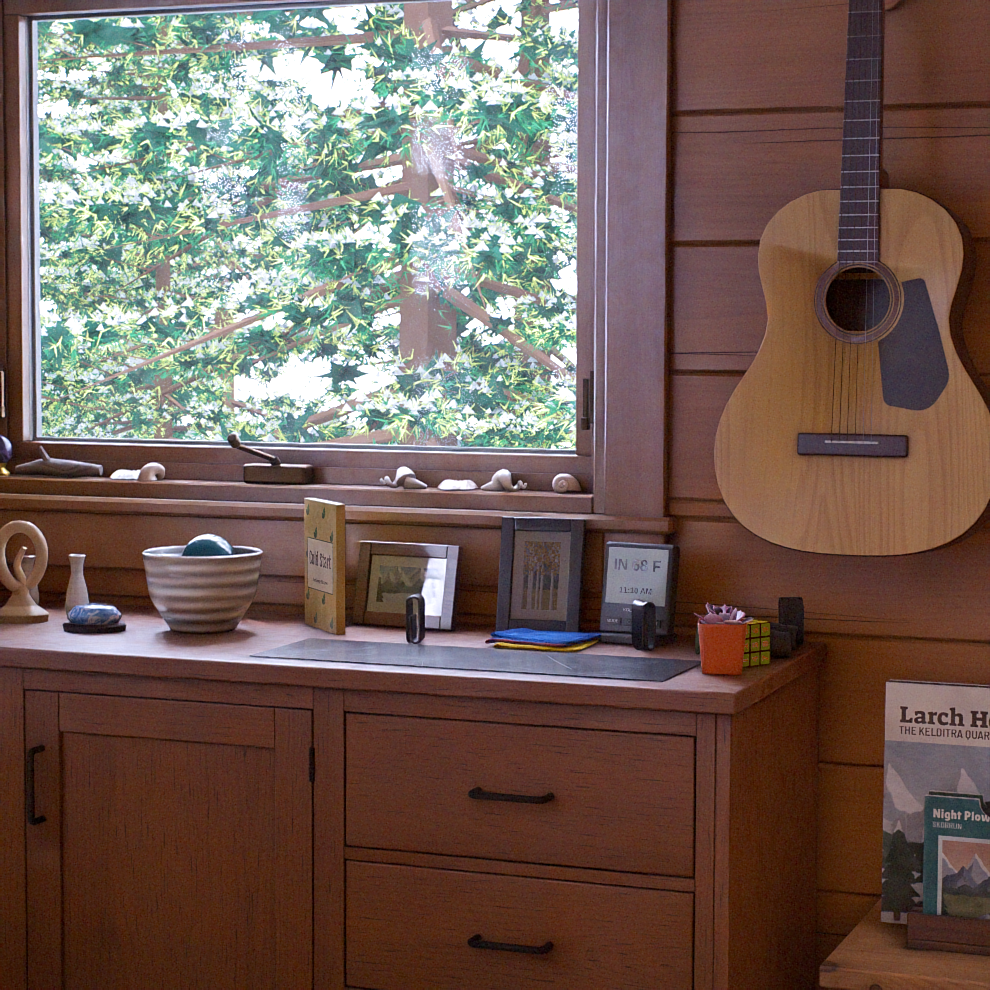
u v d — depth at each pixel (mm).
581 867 2960
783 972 3157
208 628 3363
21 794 3249
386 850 3052
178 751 3162
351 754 3059
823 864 3333
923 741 3000
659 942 2920
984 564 3221
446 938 3026
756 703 2979
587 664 3062
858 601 3289
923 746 3001
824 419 3123
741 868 2933
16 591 3491
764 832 3037
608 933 2944
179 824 3169
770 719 3049
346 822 3069
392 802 3042
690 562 3376
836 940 3333
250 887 3136
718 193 3324
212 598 3335
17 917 3265
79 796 3224
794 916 3207
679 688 2878
